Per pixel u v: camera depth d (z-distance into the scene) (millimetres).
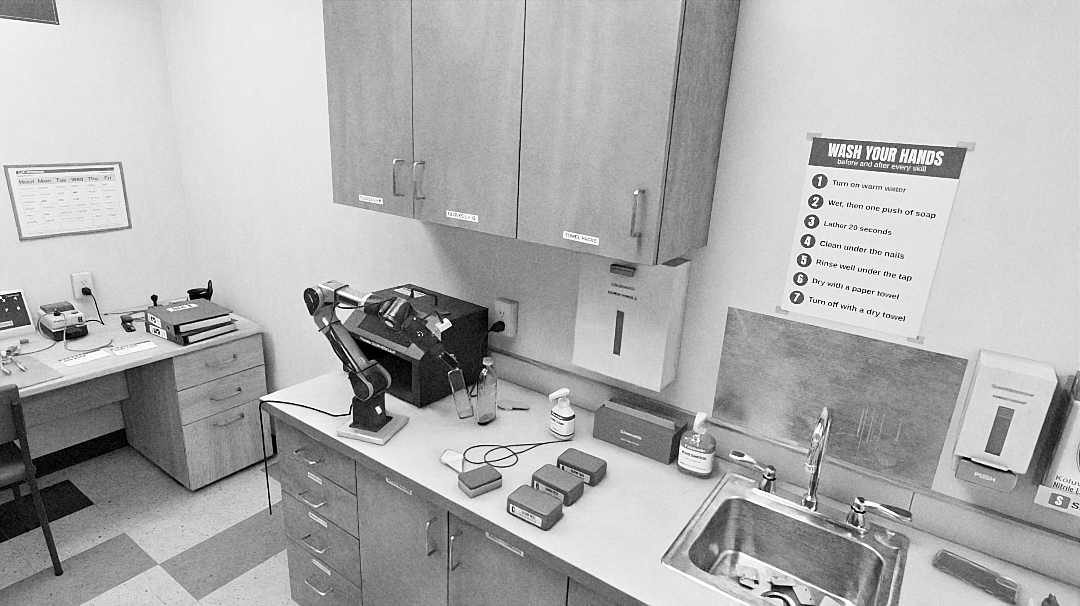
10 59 2493
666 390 1754
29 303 2723
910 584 1250
